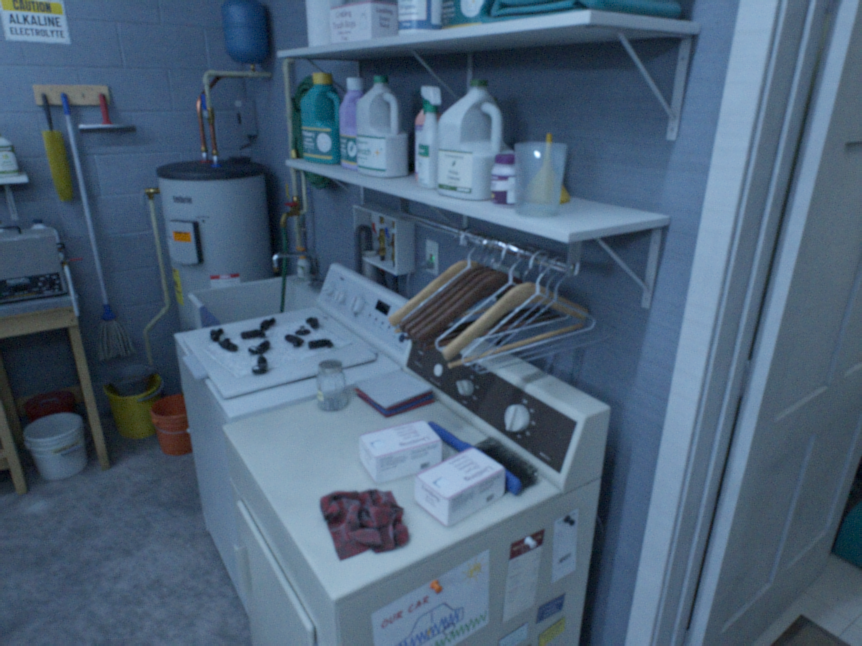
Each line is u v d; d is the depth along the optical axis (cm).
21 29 265.5
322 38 183.4
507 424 141.2
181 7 297.3
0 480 280.2
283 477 134.6
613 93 128.8
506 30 110.4
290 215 273.4
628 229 116.6
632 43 122.6
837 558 224.2
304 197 274.9
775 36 99.9
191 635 201.7
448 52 169.1
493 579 127.5
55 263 249.2
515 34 114.2
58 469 279.1
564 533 137.5
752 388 130.8
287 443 147.6
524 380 143.6
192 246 282.4
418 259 209.8
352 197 243.4
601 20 96.1
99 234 308.4
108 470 288.3
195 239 281.5
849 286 145.9
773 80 102.3
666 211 123.7
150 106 303.2
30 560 233.0
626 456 146.3
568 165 143.5
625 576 154.8
